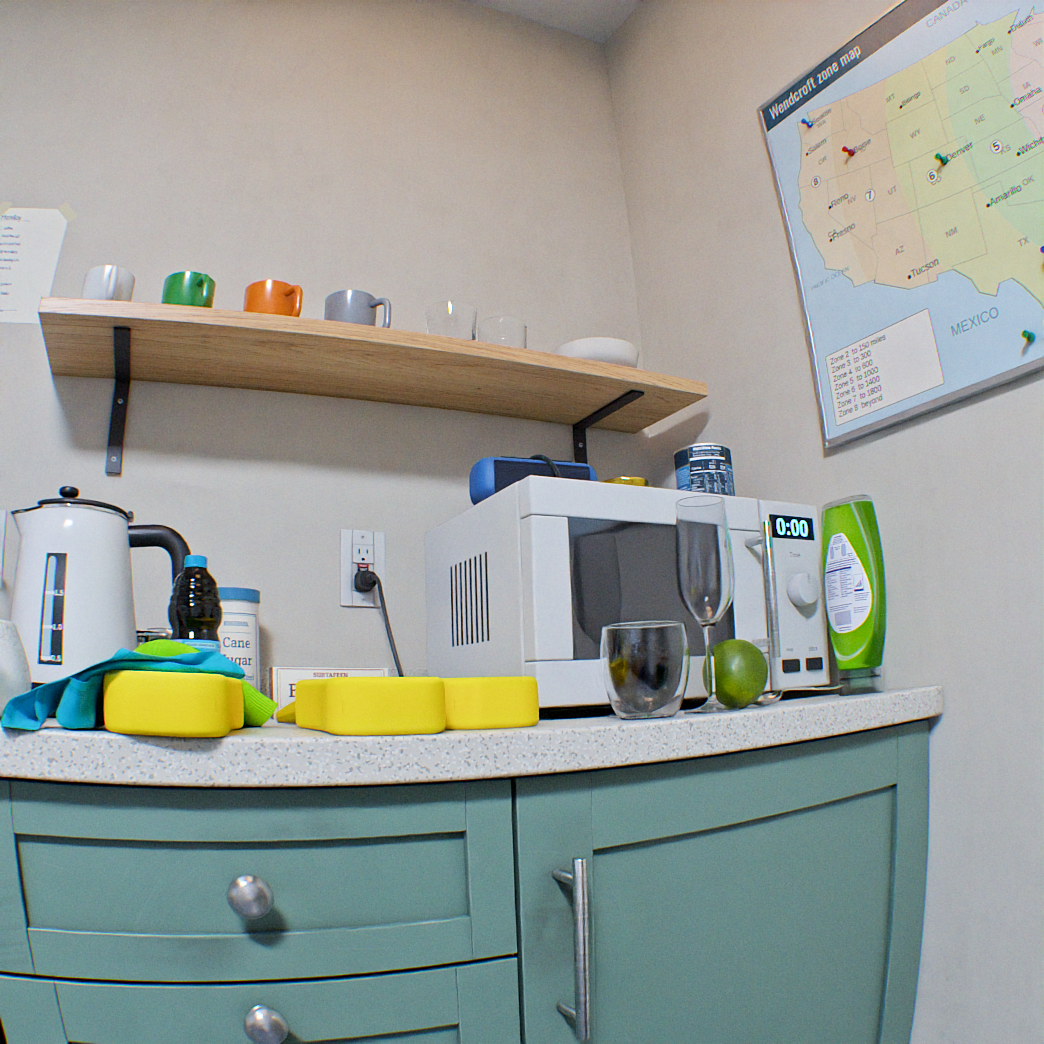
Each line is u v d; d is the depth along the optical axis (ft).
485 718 2.182
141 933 1.582
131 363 3.398
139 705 1.611
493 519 3.095
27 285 3.402
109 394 3.544
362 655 3.894
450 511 4.245
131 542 2.562
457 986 1.891
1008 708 2.570
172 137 3.886
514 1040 1.919
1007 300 2.585
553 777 2.133
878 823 2.701
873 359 3.261
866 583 2.965
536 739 2.058
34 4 3.536
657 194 4.896
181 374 3.592
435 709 1.985
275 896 1.770
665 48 4.792
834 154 3.414
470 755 1.971
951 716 2.821
